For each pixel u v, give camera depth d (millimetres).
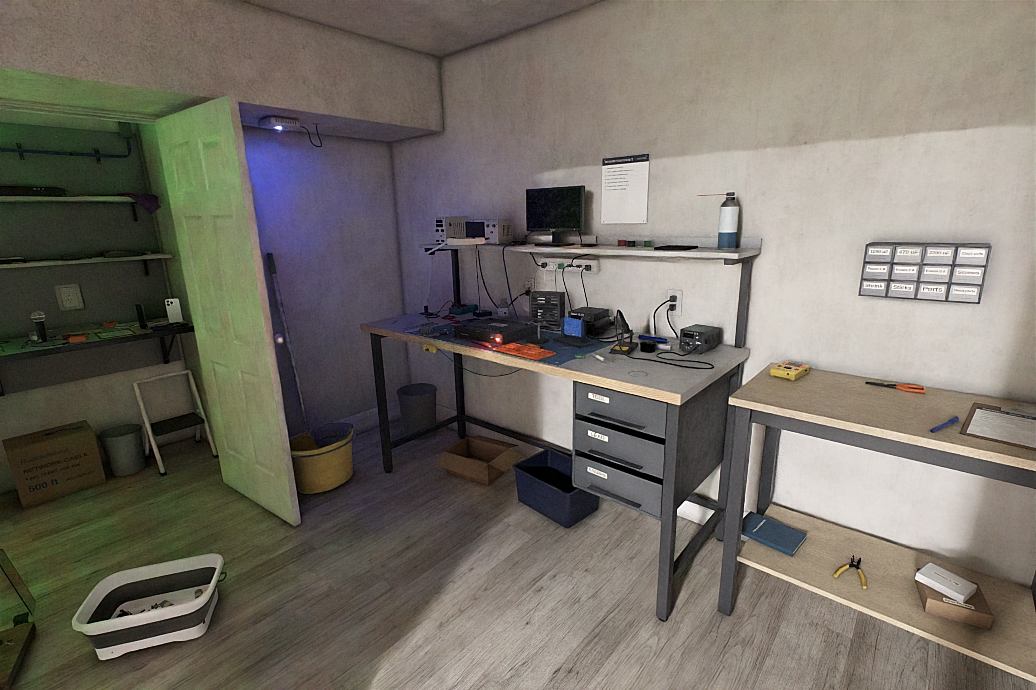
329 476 2703
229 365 2428
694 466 1857
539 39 2407
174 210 2419
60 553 2247
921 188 1595
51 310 2797
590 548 2196
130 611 1879
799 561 1721
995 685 1524
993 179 1484
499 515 2455
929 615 1480
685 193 2095
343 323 3249
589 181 2385
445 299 3269
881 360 1759
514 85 2559
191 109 2103
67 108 2114
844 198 1734
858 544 1801
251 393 2354
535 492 2443
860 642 1687
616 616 1820
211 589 1773
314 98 2359
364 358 3408
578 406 1852
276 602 1926
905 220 1638
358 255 3259
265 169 2751
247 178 2004
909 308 1677
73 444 2719
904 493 1795
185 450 3245
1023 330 1507
